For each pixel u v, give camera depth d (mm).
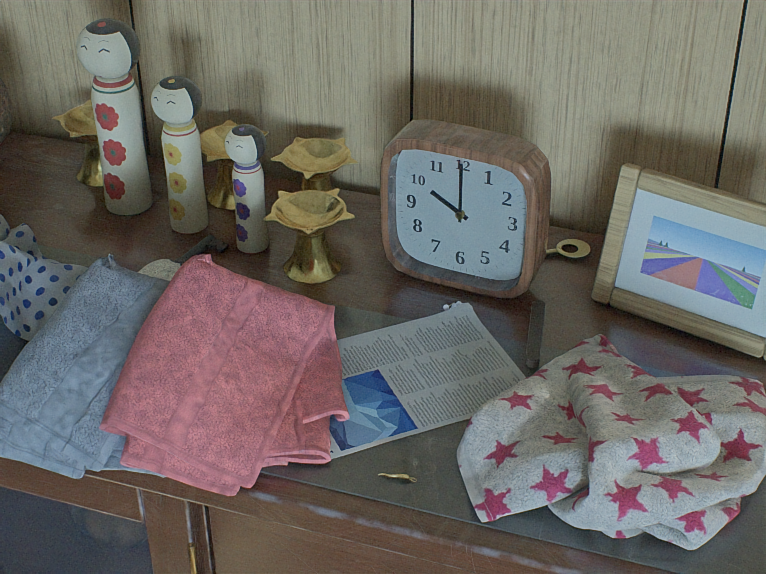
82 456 1096
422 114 1402
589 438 1040
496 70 1345
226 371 1116
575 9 1282
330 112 1438
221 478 1079
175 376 1089
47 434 1106
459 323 1258
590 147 1358
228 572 1189
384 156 1256
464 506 1061
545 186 1229
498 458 1077
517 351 1224
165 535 1155
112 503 1155
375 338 1240
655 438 1028
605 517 1004
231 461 1076
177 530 1146
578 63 1311
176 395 1081
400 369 1202
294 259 1323
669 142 1326
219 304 1141
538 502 1040
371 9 1353
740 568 1007
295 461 1094
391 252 1314
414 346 1230
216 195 1436
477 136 1233
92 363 1126
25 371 1133
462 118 1388
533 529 1041
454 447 1118
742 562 1012
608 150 1353
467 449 1096
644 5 1257
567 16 1288
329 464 1102
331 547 1125
